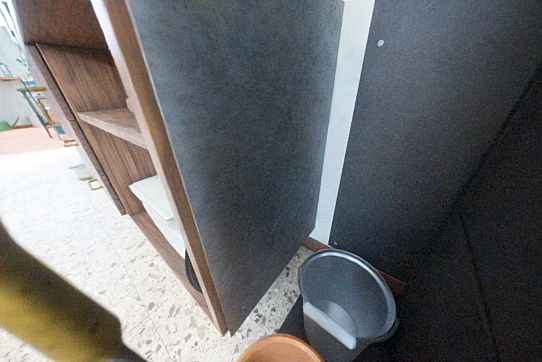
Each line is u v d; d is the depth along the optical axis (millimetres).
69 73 454
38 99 826
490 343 119
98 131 527
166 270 626
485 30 247
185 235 206
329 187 514
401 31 299
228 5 155
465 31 258
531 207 123
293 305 507
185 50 139
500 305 126
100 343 77
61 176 1430
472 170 310
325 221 574
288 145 303
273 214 330
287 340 205
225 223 232
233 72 178
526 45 232
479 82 268
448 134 311
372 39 326
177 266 460
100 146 540
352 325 453
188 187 174
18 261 63
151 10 116
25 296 62
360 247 522
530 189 130
